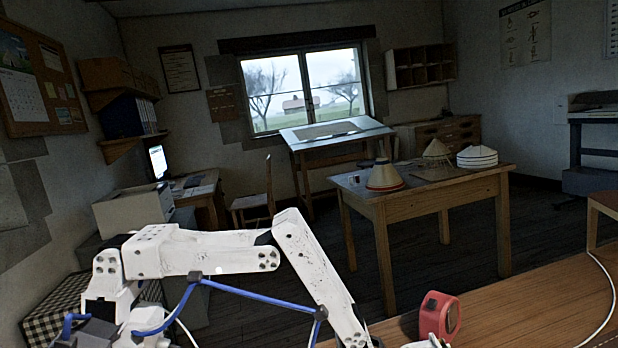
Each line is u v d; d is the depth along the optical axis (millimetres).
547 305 491
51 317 1292
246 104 4156
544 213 2918
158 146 3126
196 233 307
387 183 1784
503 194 1936
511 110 3774
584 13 2843
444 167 2066
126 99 2521
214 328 2022
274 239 283
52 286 1531
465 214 3178
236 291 270
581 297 496
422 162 2351
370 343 310
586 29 2853
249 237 314
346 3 4163
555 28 3107
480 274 2146
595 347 400
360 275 2368
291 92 4294
